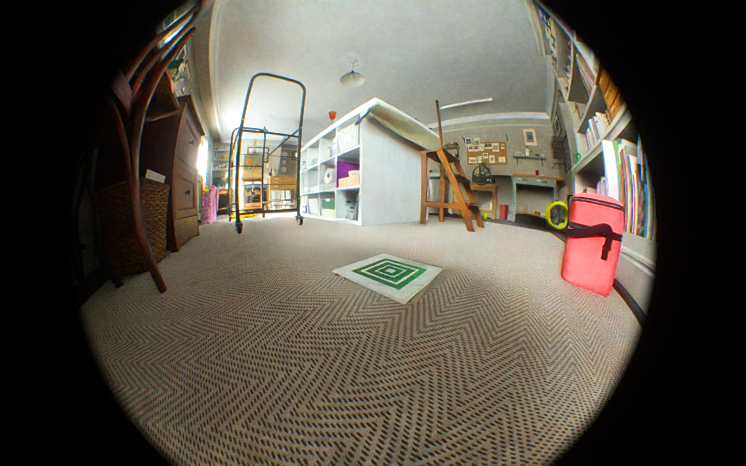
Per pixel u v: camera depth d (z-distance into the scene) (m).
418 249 0.643
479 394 0.096
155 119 0.245
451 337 0.193
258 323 0.214
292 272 0.418
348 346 0.192
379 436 0.076
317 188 1.778
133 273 0.195
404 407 0.104
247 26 0.545
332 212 1.564
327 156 1.586
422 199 1.378
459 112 2.810
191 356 0.108
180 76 0.329
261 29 0.688
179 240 0.528
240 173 3.966
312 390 0.123
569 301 0.168
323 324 0.233
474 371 0.128
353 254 0.582
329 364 0.160
